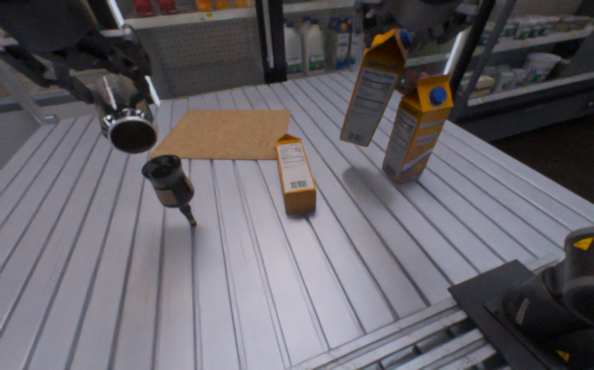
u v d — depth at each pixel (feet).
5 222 1.760
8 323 1.251
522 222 1.541
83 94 1.091
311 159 2.122
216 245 1.512
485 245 1.460
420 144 1.600
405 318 1.074
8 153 3.340
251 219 1.656
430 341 1.090
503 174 1.876
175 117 2.830
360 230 1.549
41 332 1.212
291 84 3.434
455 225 1.546
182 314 1.220
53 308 1.269
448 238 1.482
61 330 1.189
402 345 1.000
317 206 1.715
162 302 1.268
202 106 3.029
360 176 1.959
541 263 1.233
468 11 0.856
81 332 1.178
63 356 1.107
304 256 1.429
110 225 1.718
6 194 1.952
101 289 1.334
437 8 0.699
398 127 1.656
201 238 1.555
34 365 1.087
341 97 3.073
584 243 0.797
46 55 0.871
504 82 5.915
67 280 1.381
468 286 1.145
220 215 1.743
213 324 1.179
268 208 1.721
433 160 2.040
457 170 1.943
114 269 1.420
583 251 0.780
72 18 0.751
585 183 5.491
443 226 1.544
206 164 2.134
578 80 5.948
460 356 0.978
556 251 1.385
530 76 6.285
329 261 1.415
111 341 1.144
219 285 1.322
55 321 1.221
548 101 6.231
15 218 1.754
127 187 1.952
